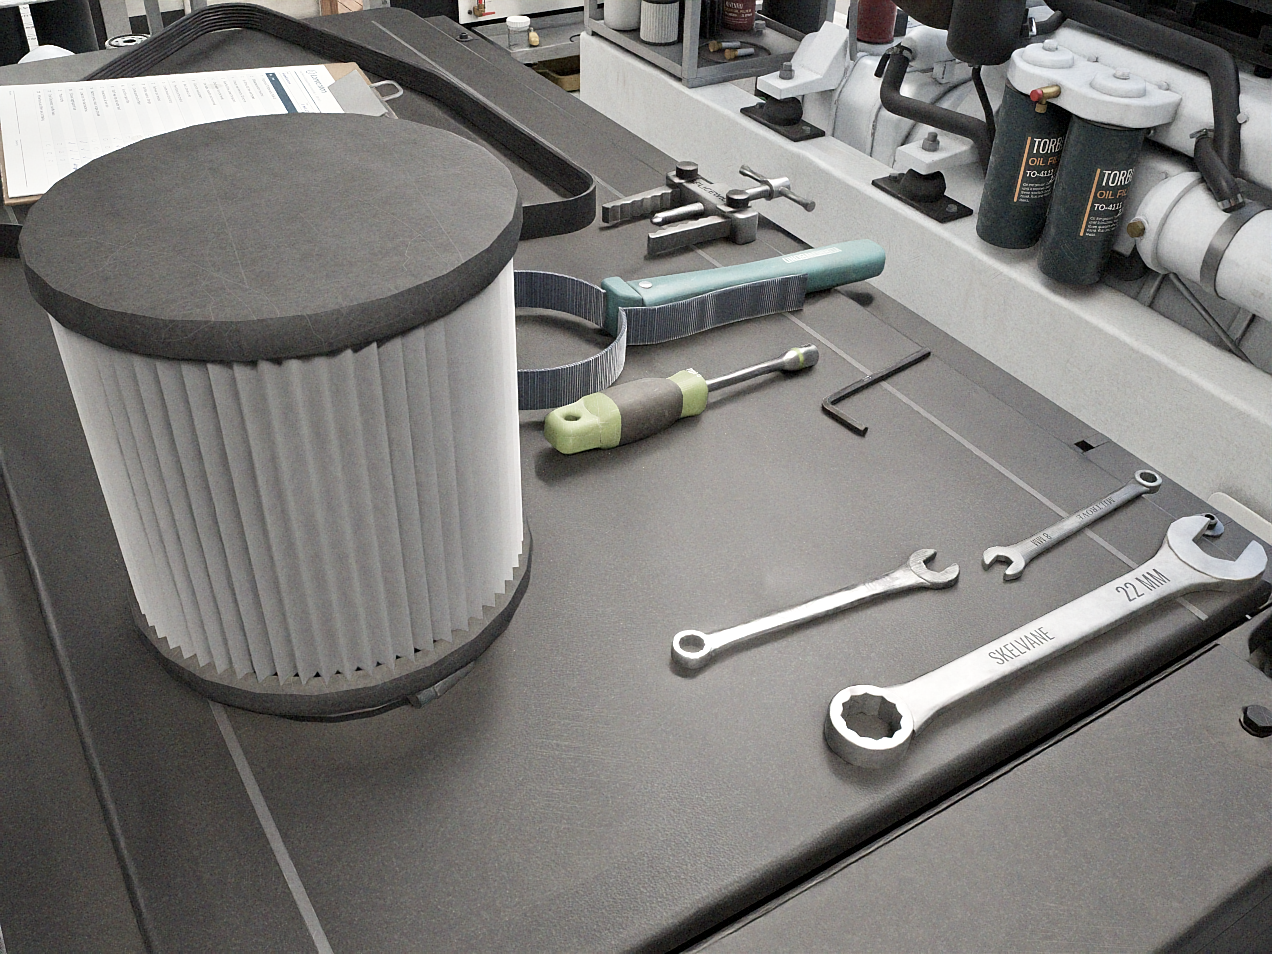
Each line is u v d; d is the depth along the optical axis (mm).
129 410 366
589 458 626
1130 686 600
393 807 445
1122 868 438
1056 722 501
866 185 2181
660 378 646
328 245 367
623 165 941
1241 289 1567
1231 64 1609
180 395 360
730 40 2776
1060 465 634
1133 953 410
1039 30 1815
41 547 556
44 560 549
